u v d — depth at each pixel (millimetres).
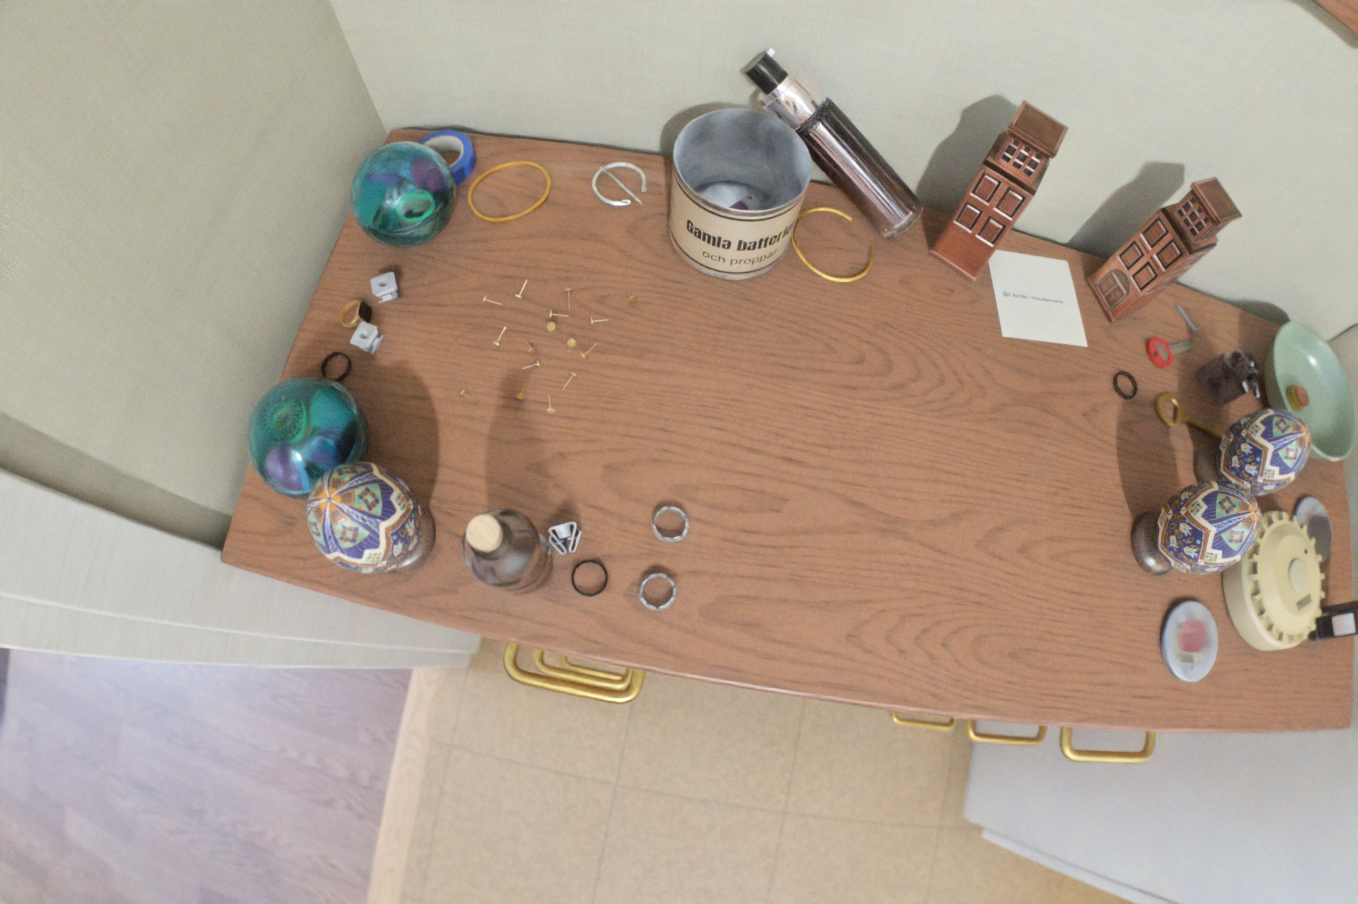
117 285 274
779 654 363
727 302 432
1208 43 262
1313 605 325
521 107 468
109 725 1053
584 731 1083
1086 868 655
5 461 220
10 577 217
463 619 368
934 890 982
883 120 411
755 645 364
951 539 383
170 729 1059
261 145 362
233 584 406
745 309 431
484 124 492
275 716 1078
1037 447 401
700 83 418
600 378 415
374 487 306
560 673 602
